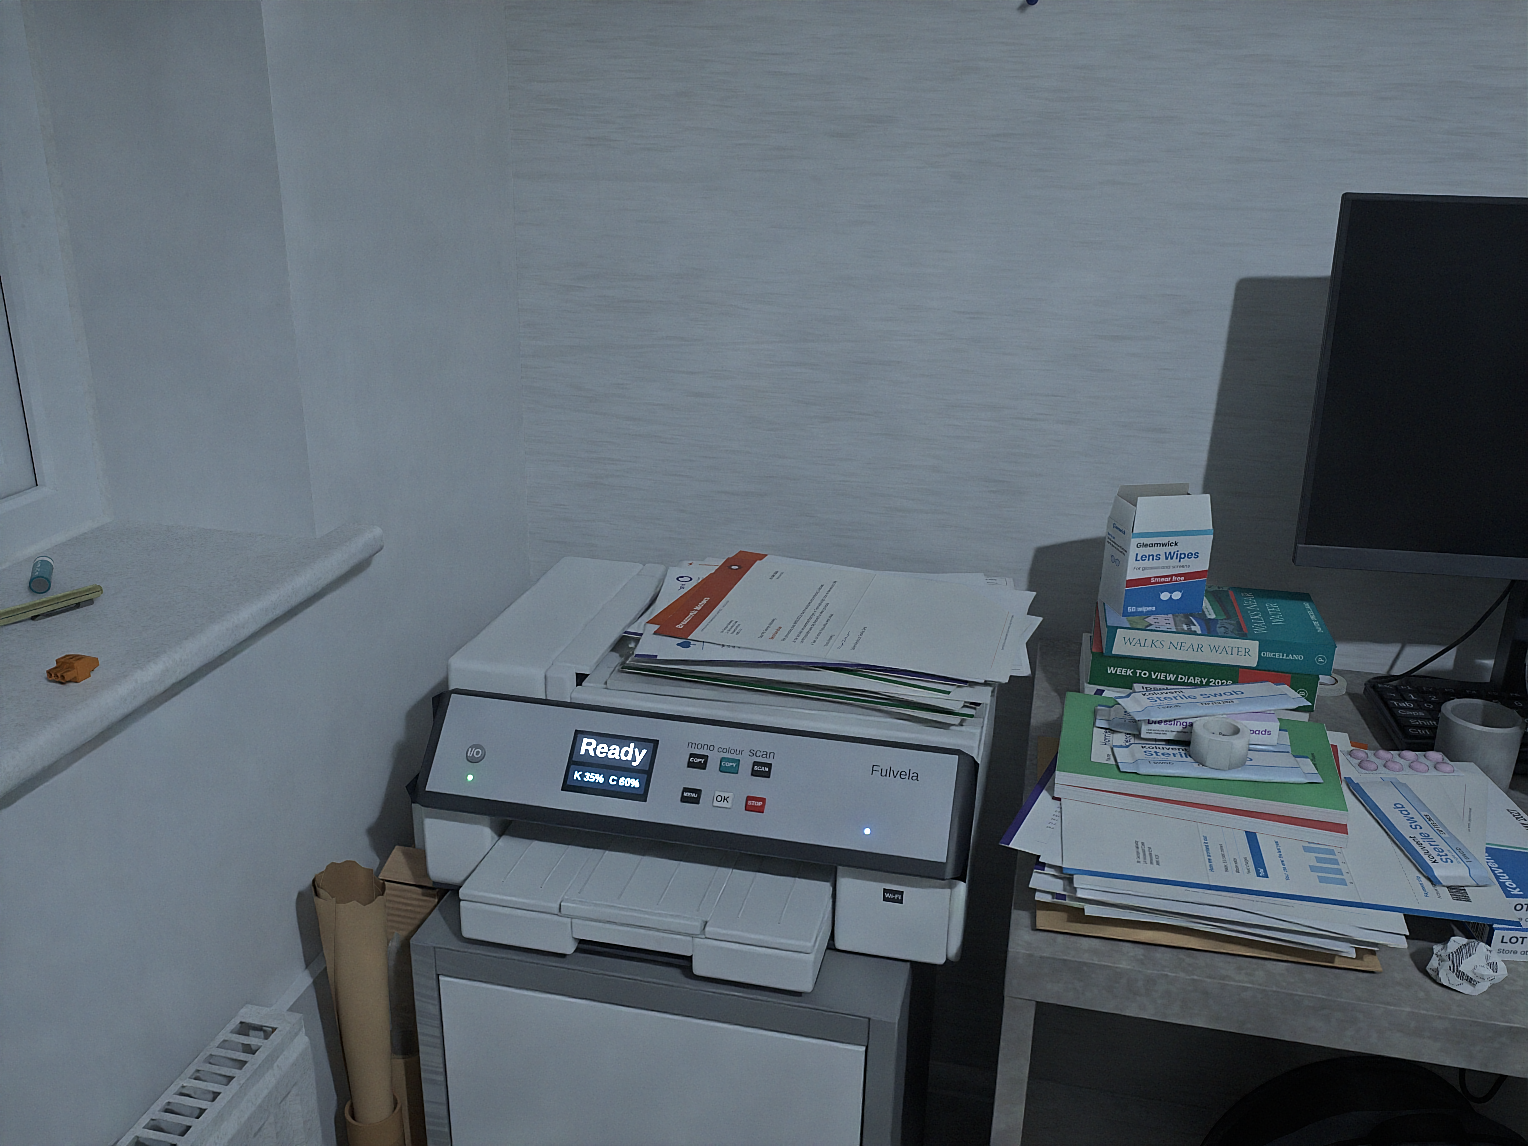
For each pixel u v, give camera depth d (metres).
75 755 0.865
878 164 1.349
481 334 1.401
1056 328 1.364
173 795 0.968
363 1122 1.149
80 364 1.113
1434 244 1.116
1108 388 1.373
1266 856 0.954
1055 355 1.374
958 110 1.315
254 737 1.062
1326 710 1.297
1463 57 1.205
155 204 1.053
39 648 0.902
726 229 1.406
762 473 1.488
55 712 0.813
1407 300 1.130
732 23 1.335
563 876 1.067
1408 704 1.249
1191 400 1.358
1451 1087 1.352
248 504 1.127
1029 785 1.146
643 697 1.107
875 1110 1.036
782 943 0.995
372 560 1.221
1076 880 0.924
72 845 0.870
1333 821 0.975
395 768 1.305
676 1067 1.066
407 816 1.340
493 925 1.051
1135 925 0.938
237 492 1.126
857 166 1.354
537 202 1.442
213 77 1.007
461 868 1.126
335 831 1.202
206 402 1.103
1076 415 1.389
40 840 0.841
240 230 1.044
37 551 1.080
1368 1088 1.309
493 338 1.431
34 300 1.057
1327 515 1.182
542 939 1.045
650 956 1.042
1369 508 1.175
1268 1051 1.591
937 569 1.480
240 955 1.073
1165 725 1.052
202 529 1.142
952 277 1.370
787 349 1.435
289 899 1.137
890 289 1.389
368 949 1.084
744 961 1.009
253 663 1.051
